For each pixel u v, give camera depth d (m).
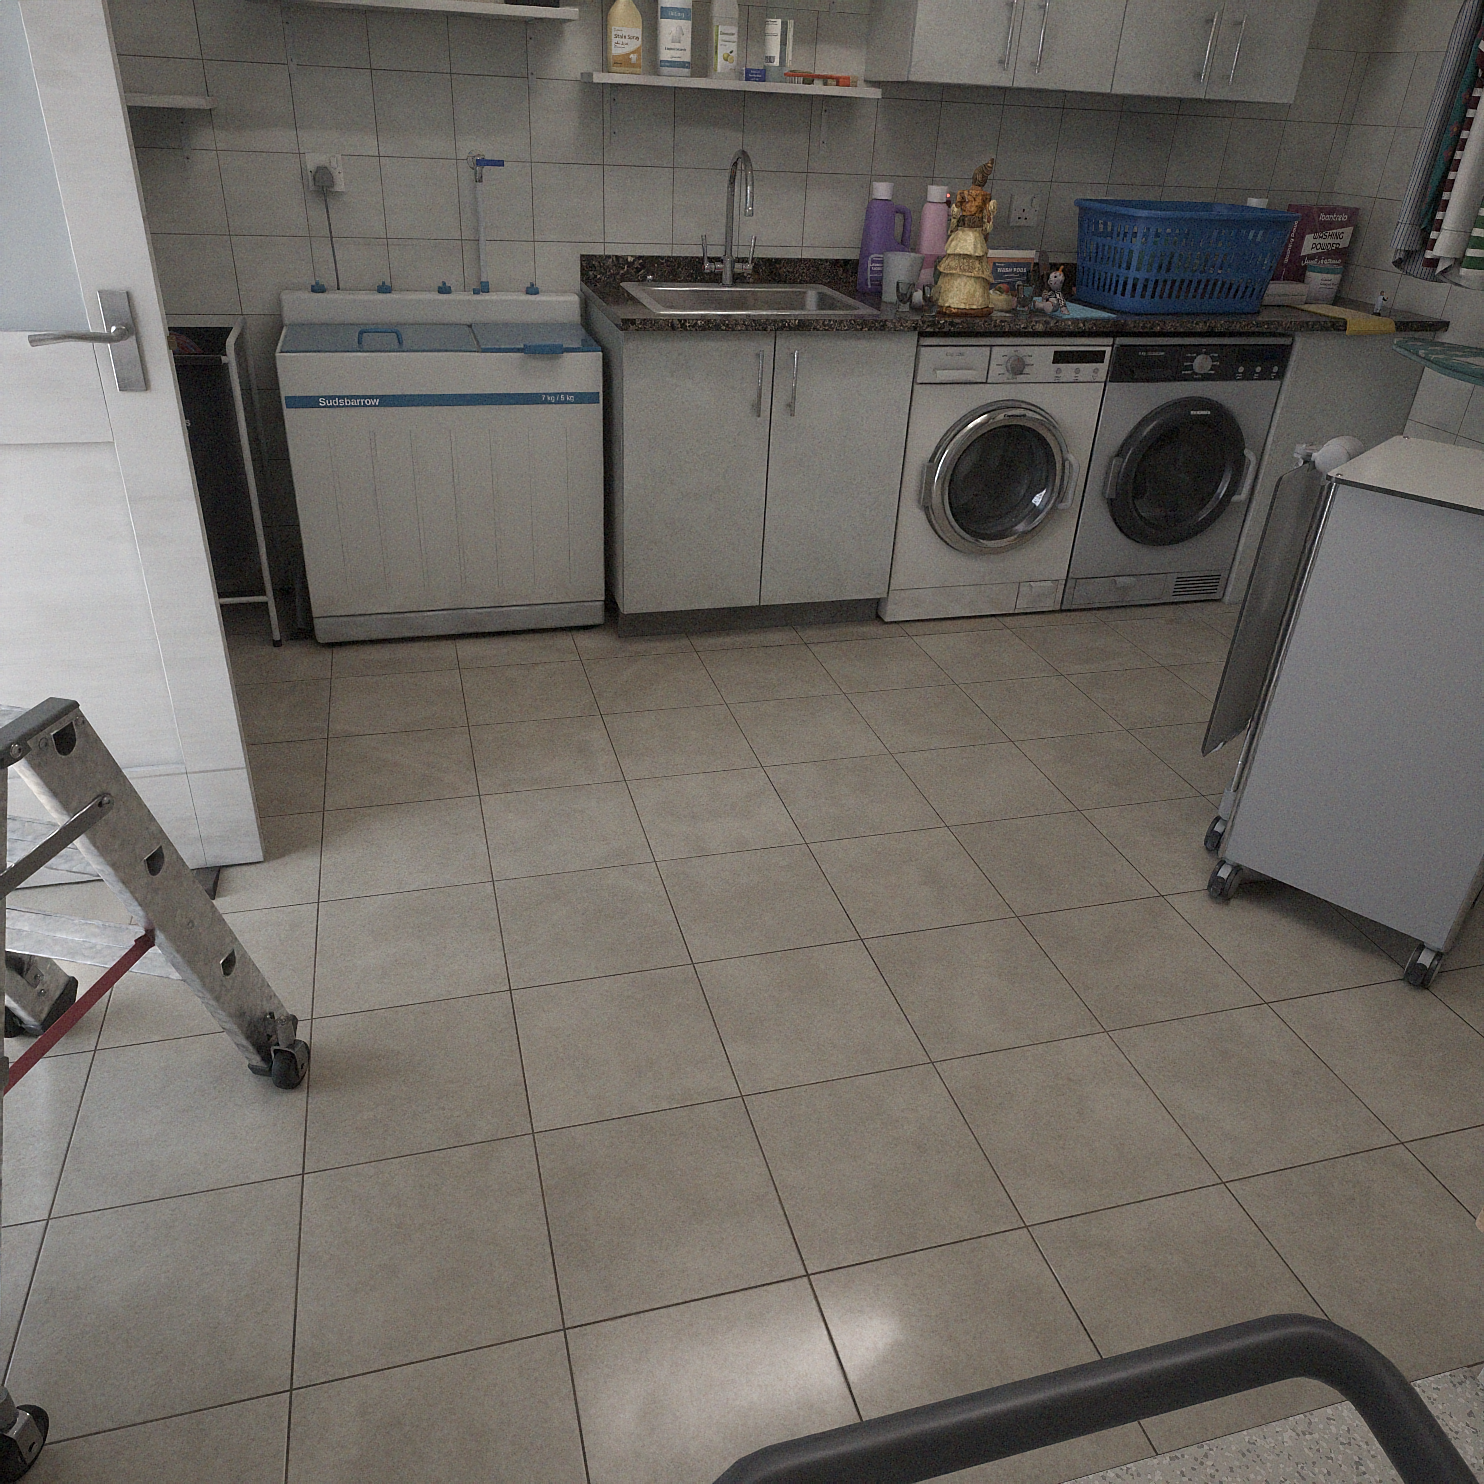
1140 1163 1.760
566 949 2.132
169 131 2.915
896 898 2.318
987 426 3.234
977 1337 1.498
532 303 3.224
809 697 3.079
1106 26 3.085
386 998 1.996
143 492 1.919
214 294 3.117
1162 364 3.336
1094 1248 1.624
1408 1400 0.454
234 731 2.163
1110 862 2.466
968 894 2.341
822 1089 1.861
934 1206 1.673
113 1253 1.544
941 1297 1.546
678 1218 1.635
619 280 3.360
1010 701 3.116
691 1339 1.477
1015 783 2.737
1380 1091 1.917
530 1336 1.470
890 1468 0.422
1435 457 2.098
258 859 2.307
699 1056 1.911
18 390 1.799
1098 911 2.313
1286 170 3.770
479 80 3.042
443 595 3.197
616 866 2.367
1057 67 3.102
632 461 3.036
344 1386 1.402
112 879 1.393
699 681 3.131
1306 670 2.105
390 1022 1.946
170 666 2.072
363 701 2.938
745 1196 1.673
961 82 3.055
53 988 1.866
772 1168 1.719
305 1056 1.801
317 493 2.974
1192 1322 1.532
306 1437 1.348
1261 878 2.441
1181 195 3.715
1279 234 3.364
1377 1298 1.576
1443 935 2.102
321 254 3.139
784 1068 1.897
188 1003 1.962
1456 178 2.821
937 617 3.557
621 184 3.255
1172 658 3.416
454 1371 1.425
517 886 2.292
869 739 2.891
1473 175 2.800
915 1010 2.034
